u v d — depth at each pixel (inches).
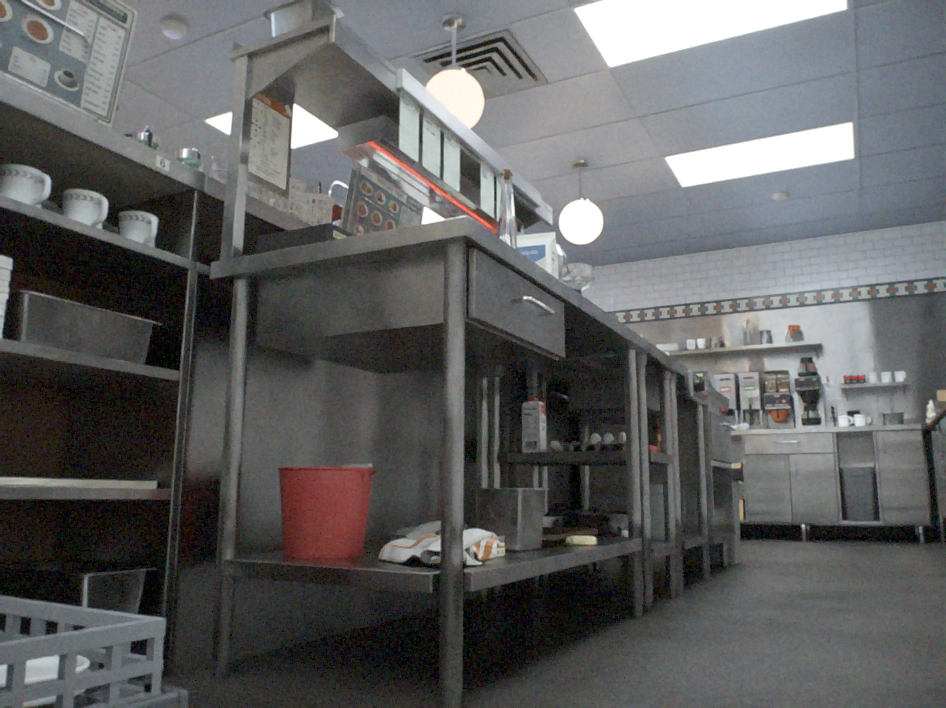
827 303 268.55
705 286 289.97
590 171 220.24
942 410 176.06
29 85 56.22
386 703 53.35
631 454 94.64
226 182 67.19
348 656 68.56
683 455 138.49
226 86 174.39
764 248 282.00
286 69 66.71
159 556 61.15
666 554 103.12
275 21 69.93
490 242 57.66
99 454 66.66
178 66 165.94
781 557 175.60
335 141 202.24
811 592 113.43
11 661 27.02
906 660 66.62
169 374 62.50
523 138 199.91
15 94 51.96
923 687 57.18
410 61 164.14
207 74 169.25
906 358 253.90
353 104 77.91
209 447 65.63
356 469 63.65
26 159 60.82
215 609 60.58
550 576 132.23
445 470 52.98
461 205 94.70
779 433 242.46
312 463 77.77
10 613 37.56
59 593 56.44
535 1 143.40
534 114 187.07
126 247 59.58
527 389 129.64
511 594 111.48
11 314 53.86
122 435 65.64
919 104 179.09
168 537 61.03
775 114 185.40
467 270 56.44
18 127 55.34
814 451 237.23
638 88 174.39
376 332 59.89
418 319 57.46
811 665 65.16
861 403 258.10
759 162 212.86
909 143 199.41
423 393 98.70
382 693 56.02
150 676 32.45
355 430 84.84
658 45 157.34
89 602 55.51
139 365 59.91
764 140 199.43
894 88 172.19
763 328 277.43
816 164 213.06
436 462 100.26
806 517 235.11
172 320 65.08
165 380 63.02
